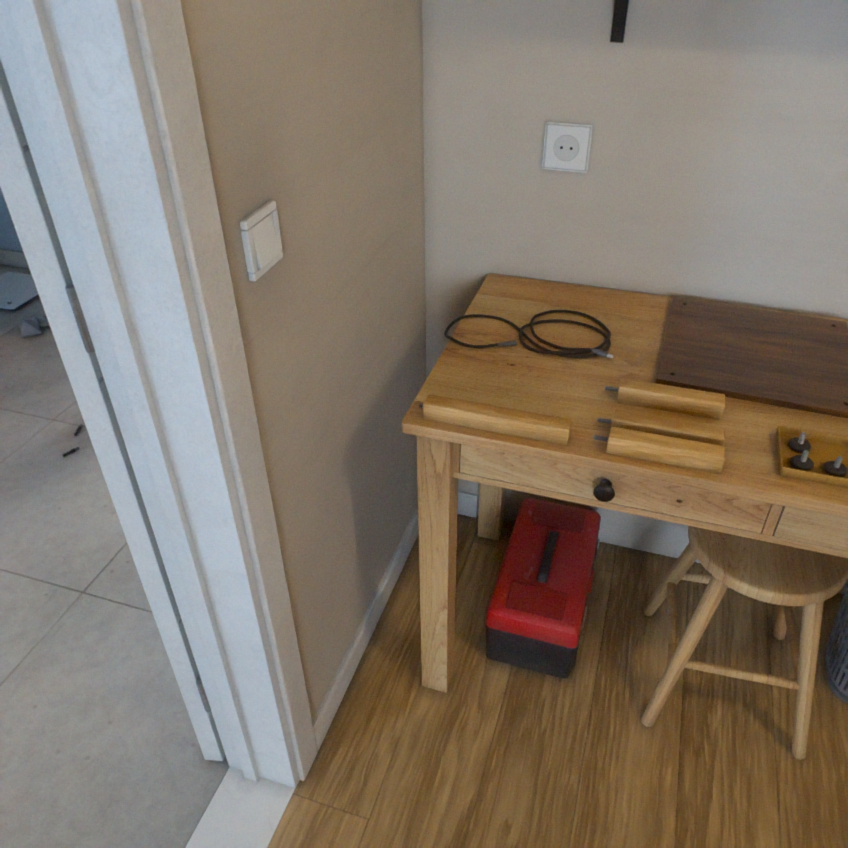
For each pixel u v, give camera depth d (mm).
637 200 1480
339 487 1432
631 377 1318
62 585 1930
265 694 1307
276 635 1233
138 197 776
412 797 1477
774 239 1441
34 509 2164
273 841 1412
